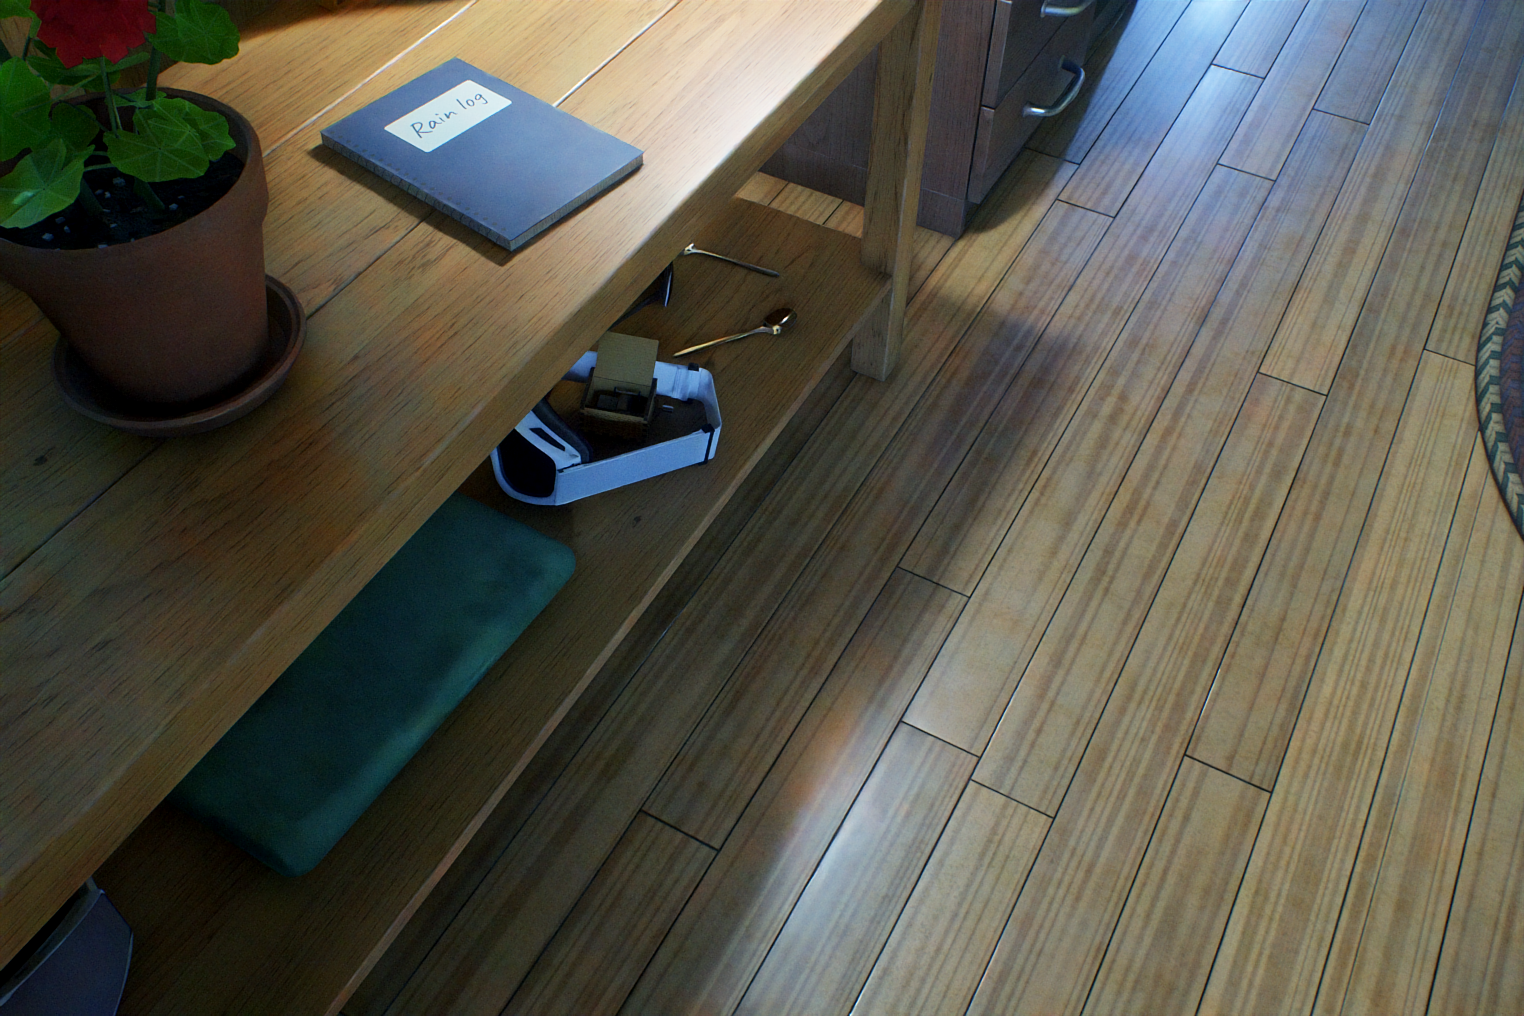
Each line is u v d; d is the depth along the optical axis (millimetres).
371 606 1150
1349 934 1180
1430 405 1612
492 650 1134
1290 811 1257
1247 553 1460
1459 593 1428
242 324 760
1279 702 1335
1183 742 1304
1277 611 1408
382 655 1116
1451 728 1319
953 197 1766
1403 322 1709
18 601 699
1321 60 2111
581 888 1198
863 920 1182
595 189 928
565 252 891
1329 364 1656
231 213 697
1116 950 1168
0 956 653
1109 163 1924
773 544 1459
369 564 809
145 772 650
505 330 840
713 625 1387
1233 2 2225
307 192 930
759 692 1335
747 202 1589
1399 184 1900
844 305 1471
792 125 1121
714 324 1448
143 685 667
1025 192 1878
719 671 1351
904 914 1186
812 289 1488
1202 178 1905
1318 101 2035
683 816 1245
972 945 1168
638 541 1250
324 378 810
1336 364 1656
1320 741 1307
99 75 681
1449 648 1381
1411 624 1400
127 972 966
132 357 733
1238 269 1774
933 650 1371
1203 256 1791
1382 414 1601
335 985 976
